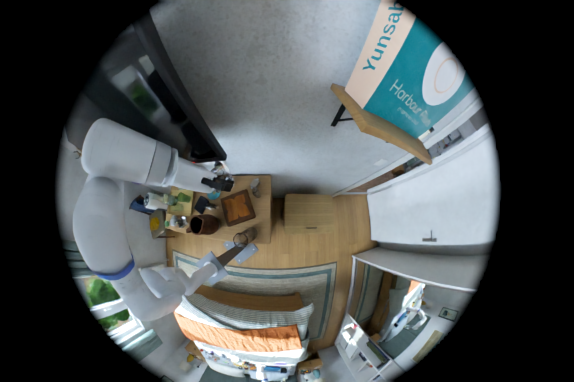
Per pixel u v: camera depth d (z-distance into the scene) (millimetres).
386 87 62
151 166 78
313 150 444
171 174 113
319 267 1166
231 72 132
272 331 443
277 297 949
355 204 1447
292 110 253
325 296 1006
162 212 886
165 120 93
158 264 804
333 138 355
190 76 107
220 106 219
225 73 131
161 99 58
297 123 302
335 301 962
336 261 1188
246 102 222
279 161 546
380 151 373
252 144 406
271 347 321
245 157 499
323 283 1084
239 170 638
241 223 588
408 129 115
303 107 241
